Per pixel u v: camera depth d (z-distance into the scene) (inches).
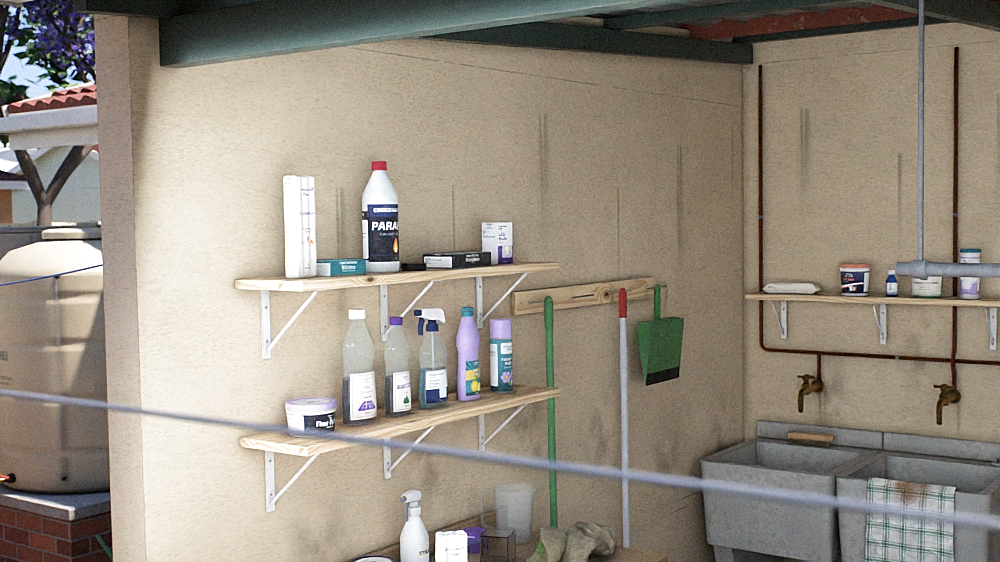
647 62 164.65
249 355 106.99
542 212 144.49
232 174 104.94
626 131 160.40
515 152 139.65
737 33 170.56
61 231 247.00
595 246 154.59
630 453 163.15
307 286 100.69
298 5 88.47
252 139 106.73
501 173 137.48
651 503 168.29
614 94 157.65
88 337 238.23
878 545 158.58
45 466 239.08
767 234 188.85
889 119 176.44
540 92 143.59
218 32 93.85
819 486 163.05
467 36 128.97
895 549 156.95
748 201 190.45
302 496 112.73
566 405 149.77
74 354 237.75
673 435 173.23
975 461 169.96
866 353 180.47
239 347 106.02
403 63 123.15
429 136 126.81
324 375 114.77
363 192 113.44
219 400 104.29
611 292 156.45
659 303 163.01
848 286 174.95
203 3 99.76
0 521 243.45
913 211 175.11
